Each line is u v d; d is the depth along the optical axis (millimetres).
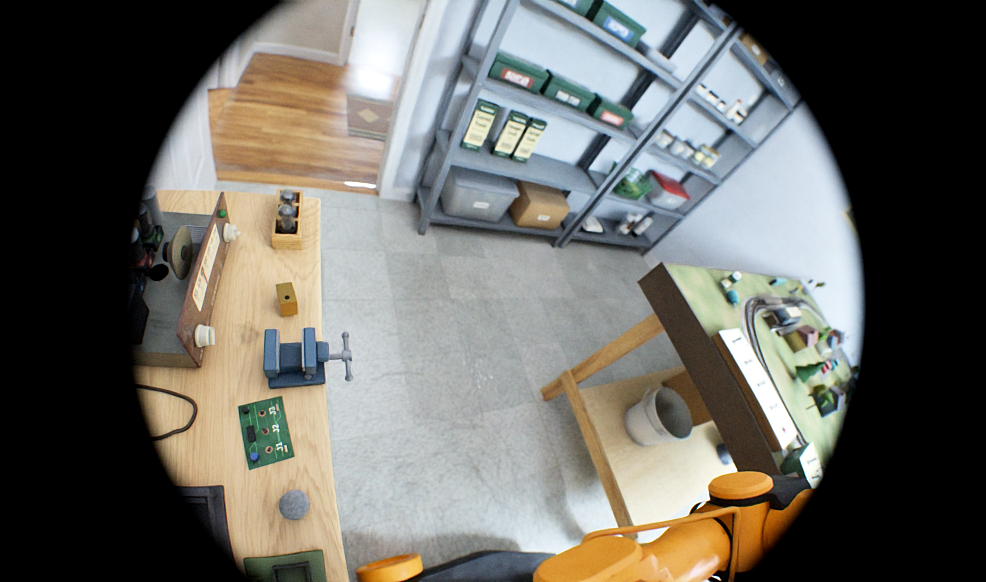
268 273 534
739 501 319
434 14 1176
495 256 2049
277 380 440
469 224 1915
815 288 1741
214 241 444
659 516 1181
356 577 911
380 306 1501
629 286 2546
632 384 1528
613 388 1459
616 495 1185
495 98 1589
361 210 1778
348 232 1656
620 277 2561
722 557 295
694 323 899
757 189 2087
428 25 1208
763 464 721
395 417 1257
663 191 2657
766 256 2063
